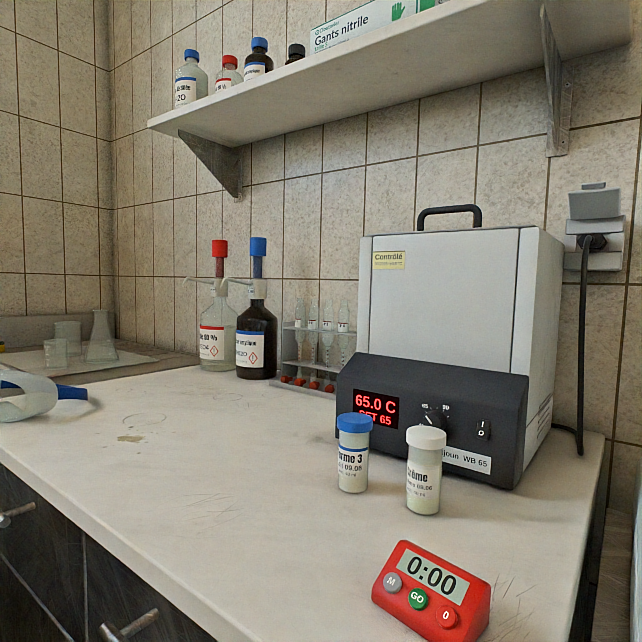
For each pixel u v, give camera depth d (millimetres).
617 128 639
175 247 1344
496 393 473
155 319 1438
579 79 665
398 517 411
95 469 499
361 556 351
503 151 738
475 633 265
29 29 1327
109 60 1524
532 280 475
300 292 1039
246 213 1138
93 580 461
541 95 698
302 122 958
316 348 1018
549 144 691
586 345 679
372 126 892
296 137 1018
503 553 360
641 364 638
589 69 656
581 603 528
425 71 717
